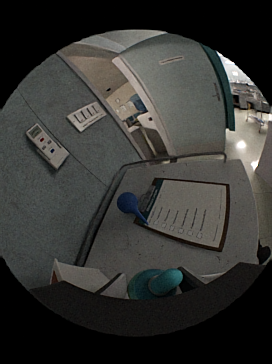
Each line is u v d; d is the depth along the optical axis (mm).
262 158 336
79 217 267
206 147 1190
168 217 200
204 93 542
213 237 115
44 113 132
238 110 1239
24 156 113
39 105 103
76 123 237
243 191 116
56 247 171
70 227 233
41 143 143
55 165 186
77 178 271
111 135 391
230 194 139
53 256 150
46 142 156
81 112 240
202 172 219
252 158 633
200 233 137
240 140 910
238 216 102
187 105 791
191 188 210
